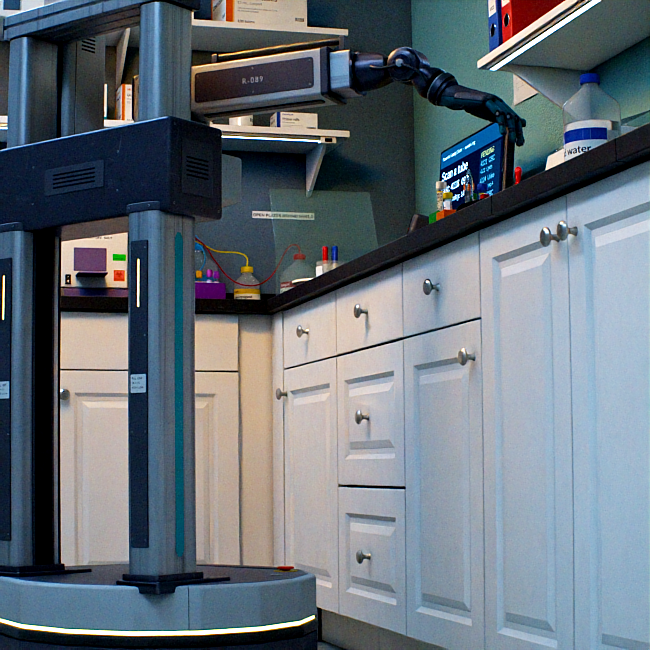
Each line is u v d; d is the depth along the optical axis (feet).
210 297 13.234
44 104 9.507
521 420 7.876
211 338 13.068
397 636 10.762
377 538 10.249
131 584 8.421
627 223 6.772
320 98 9.311
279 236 15.442
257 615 8.618
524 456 7.826
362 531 10.595
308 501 12.025
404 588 9.661
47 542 9.242
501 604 8.113
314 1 15.790
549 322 7.588
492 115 9.035
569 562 7.241
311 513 11.930
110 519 12.688
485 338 8.389
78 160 9.011
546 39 10.871
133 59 15.212
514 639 7.876
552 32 10.570
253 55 9.582
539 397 7.655
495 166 12.203
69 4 9.178
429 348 9.292
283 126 14.947
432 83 8.990
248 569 9.752
